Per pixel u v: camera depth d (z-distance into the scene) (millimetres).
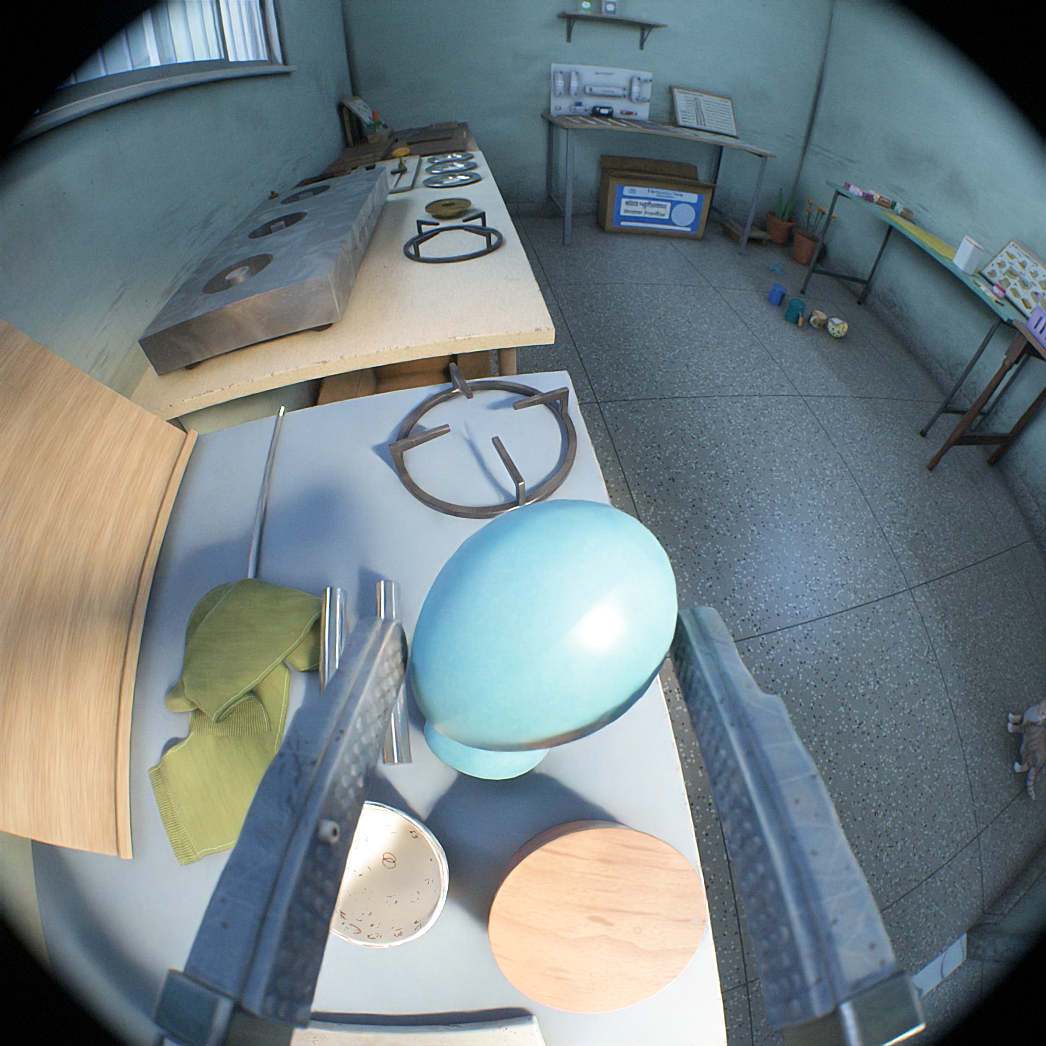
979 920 491
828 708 964
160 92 333
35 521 228
